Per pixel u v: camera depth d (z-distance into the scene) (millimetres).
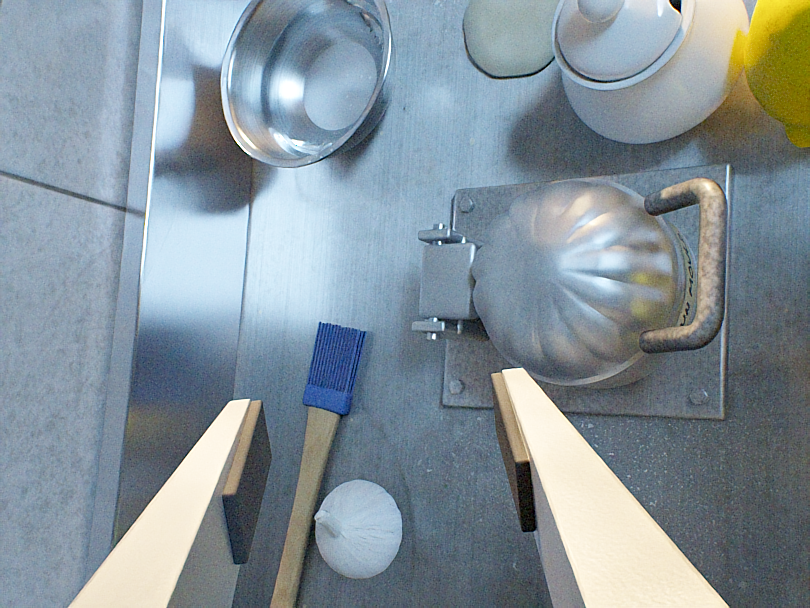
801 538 509
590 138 599
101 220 653
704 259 454
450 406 620
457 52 659
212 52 706
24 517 604
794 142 518
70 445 631
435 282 566
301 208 712
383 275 666
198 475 139
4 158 595
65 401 628
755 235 540
